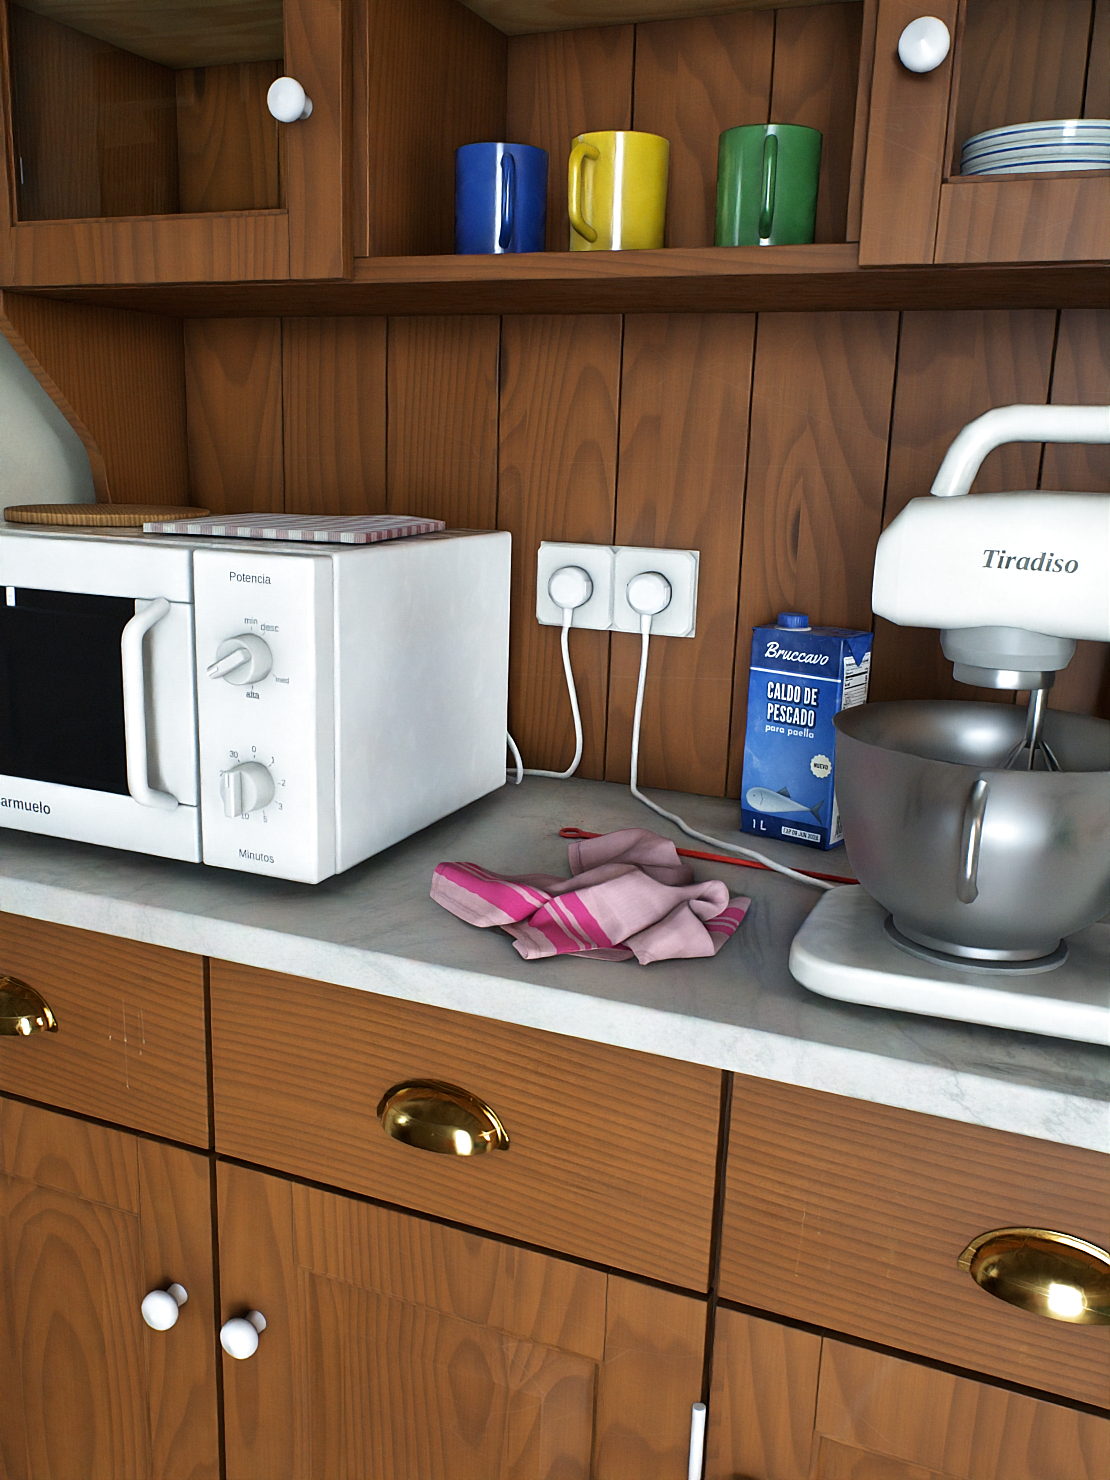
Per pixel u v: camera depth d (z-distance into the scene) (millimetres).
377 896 975
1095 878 745
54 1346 1114
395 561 1002
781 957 882
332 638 933
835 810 1112
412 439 1333
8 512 1123
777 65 1122
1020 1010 758
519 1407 925
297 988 928
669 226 1186
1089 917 764
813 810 1115
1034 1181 741
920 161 841
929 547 760
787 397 1174
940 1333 783
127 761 946
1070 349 1075
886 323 1128
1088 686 1122
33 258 1139
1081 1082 718
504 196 1025
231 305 1251
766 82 1128
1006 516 742
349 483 1372
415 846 1097
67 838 1042
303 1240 974
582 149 981
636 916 891
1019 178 824
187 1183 1010
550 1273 890
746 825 1162
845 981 792
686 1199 835
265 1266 995
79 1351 1103
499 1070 873
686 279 952
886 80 840
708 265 927
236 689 945
